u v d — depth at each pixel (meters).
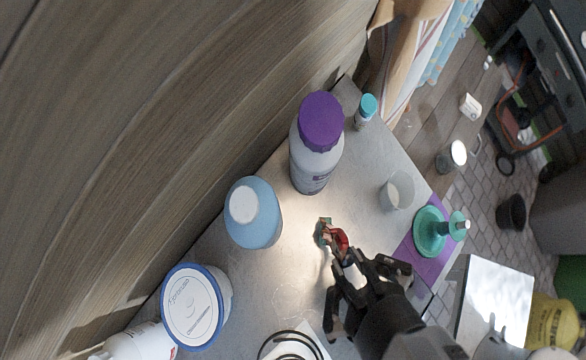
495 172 1.506
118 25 0.128
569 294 1.163
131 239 0.307
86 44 0.114
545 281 1.358
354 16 0.424
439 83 0.980
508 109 1.454
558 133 0.932
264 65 0.315
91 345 0.383
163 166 0.275
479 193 1.476
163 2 0.146
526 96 1.436
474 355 0.477
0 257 0.109
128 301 0.427
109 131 0.174
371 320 0.233
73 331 0.288
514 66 1.130
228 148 0.391
